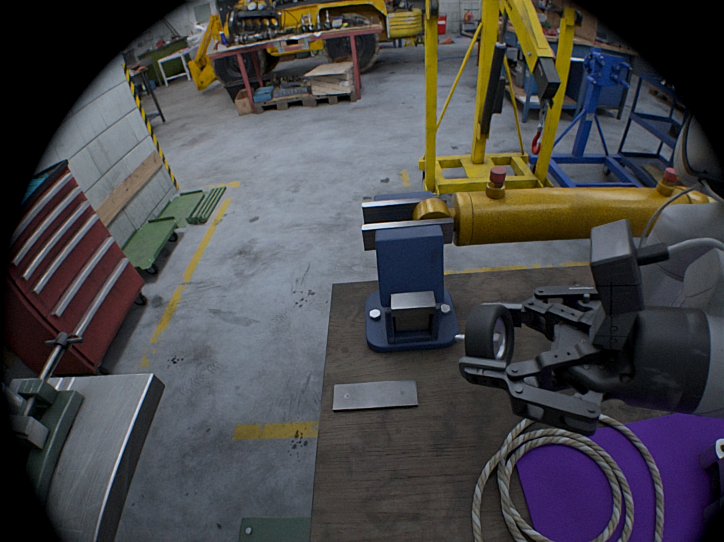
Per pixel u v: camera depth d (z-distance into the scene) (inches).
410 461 16.21
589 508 13.89
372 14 196.84
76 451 12.56
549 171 95.18
